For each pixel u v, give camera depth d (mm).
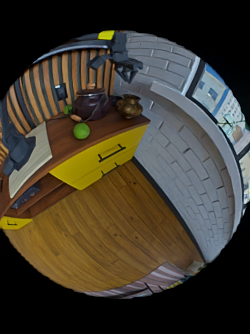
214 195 243
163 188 703
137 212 689
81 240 482
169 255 415
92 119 345
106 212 658
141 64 91
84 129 254
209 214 276
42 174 217
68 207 614
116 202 713
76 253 386
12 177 139
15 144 134
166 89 137
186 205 505
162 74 196
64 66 125
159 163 620
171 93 135
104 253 447
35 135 262
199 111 103
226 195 147
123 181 817
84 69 218
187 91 202
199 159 311
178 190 542
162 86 139
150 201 752
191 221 478
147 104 410
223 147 80
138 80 323
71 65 147
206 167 278
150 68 206
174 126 357
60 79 200
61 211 578
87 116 323
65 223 531
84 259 363
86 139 298
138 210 699
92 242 493
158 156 585
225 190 159
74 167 344
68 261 286
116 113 416
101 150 387
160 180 691
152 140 555
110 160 555
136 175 866
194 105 105
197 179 355
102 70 293
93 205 670
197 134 263
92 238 515
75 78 247
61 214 564
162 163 583
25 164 188
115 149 471
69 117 363
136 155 821
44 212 515
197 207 398
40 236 342
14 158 140
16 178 148
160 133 465
